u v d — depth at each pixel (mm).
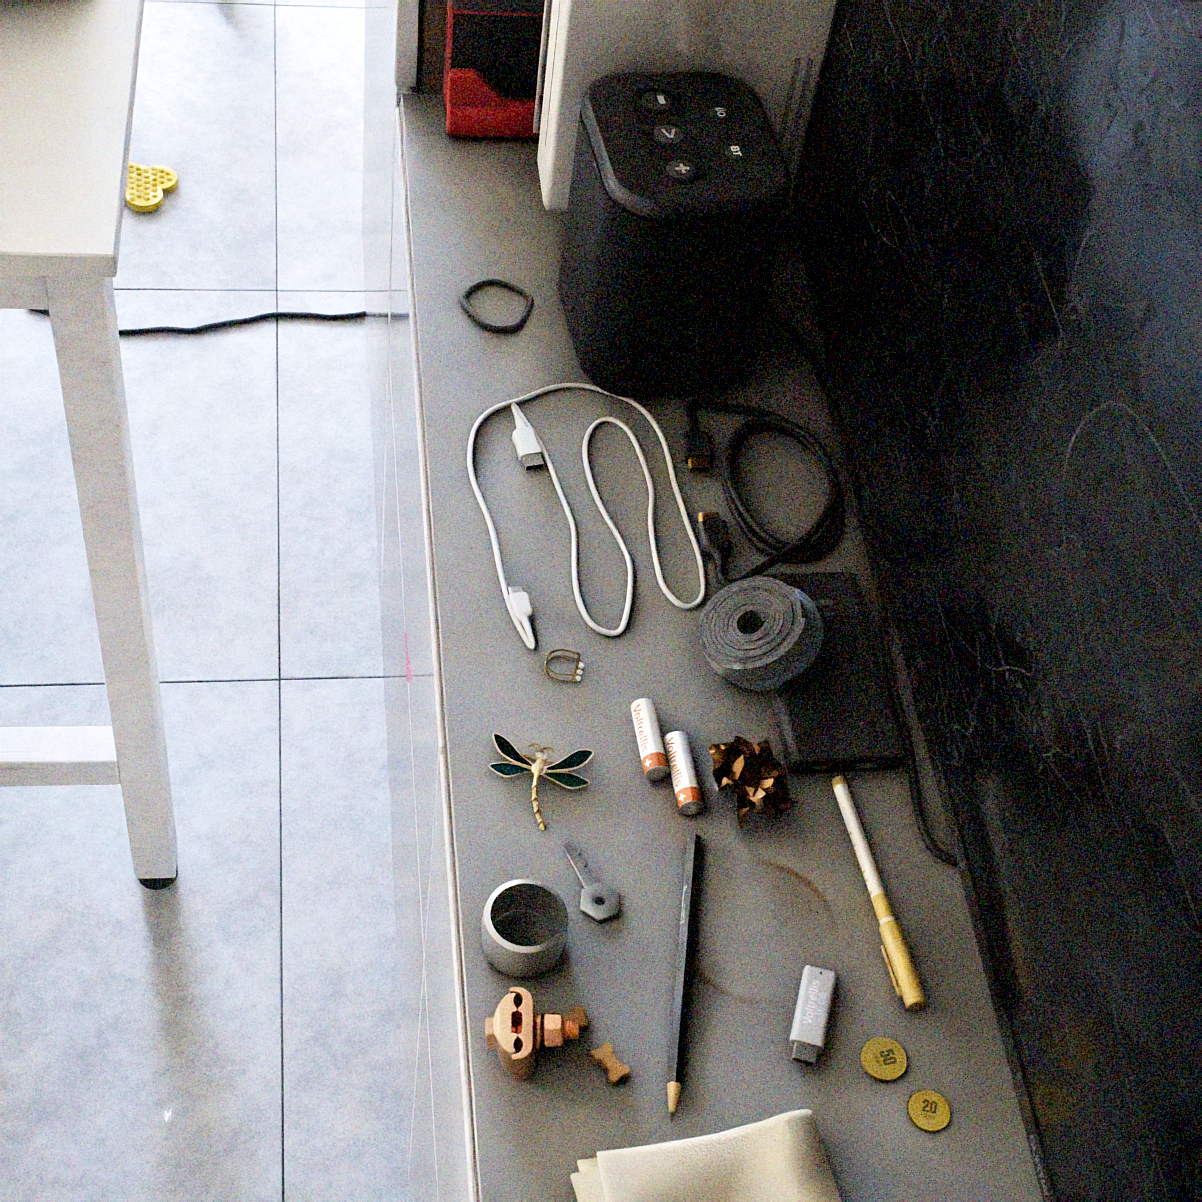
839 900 1083
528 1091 990
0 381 2291
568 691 1152
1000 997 992
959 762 1052
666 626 1192
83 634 2075
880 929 1067
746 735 1147
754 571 1216
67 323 1323
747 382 1336
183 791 1967
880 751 1131
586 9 1258
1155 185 798
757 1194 956
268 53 2744
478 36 1429
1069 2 883
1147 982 820
